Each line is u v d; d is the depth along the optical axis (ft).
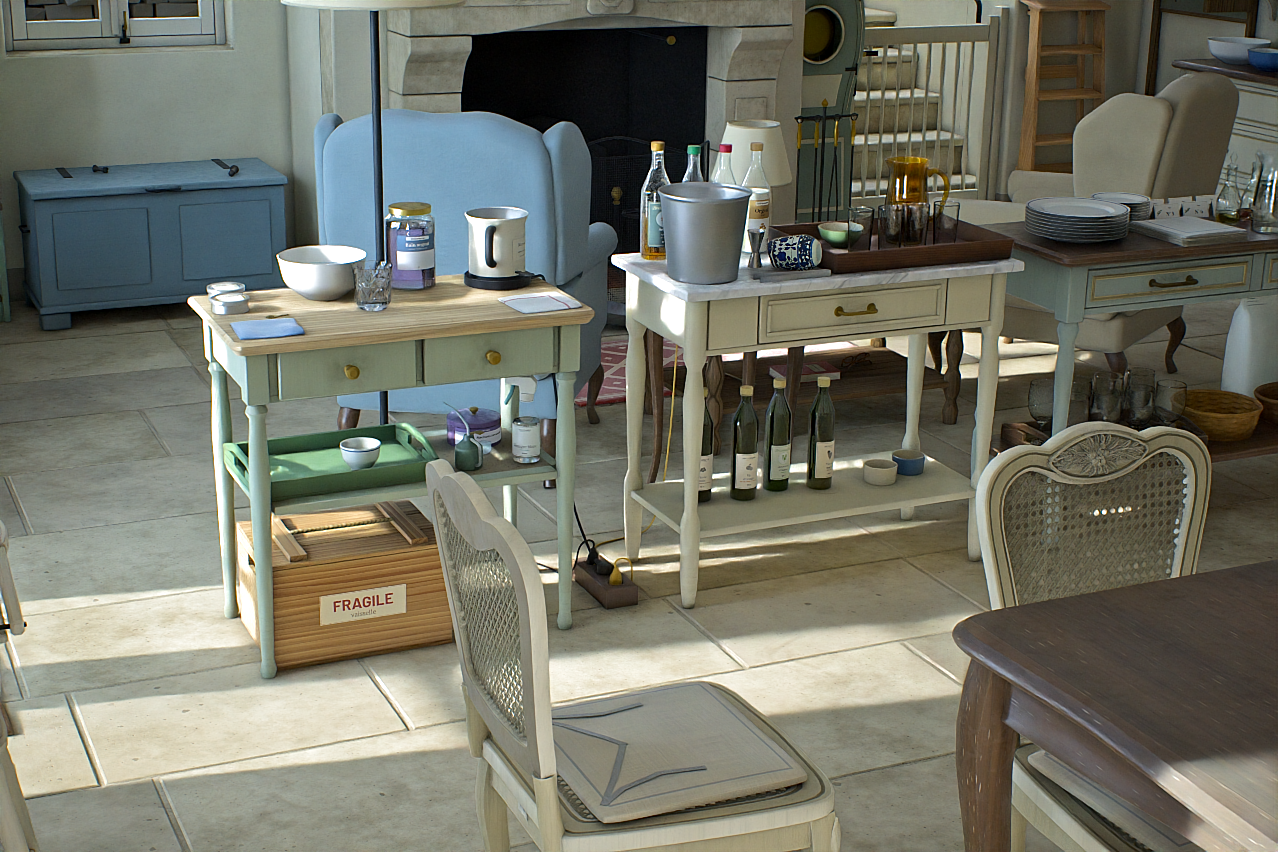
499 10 22.739
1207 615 8.864
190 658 14.056
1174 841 8.620
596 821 8.878
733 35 24.282
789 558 16.171
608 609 15.057
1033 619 8.787
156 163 24.339
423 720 13.145
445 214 16.773
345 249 14.302
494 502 17.387
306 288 13.825
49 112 23.833
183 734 12.887
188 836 11.595
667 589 15.472
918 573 15.889
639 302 15.179
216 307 13.560
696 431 14.610
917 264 15.069
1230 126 20.705
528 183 16.537
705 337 14.410
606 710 9.780
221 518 14.503
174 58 24.280
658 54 25.756
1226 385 20.394
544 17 22.999
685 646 14.401
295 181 25.248
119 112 24.188
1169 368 21.888
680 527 14.929
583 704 9.860
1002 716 8.674
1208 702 7.975
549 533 16.650
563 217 16.801
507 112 25.730
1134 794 7.857
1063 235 15.872
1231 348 20.259
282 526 14.269
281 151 25.197
